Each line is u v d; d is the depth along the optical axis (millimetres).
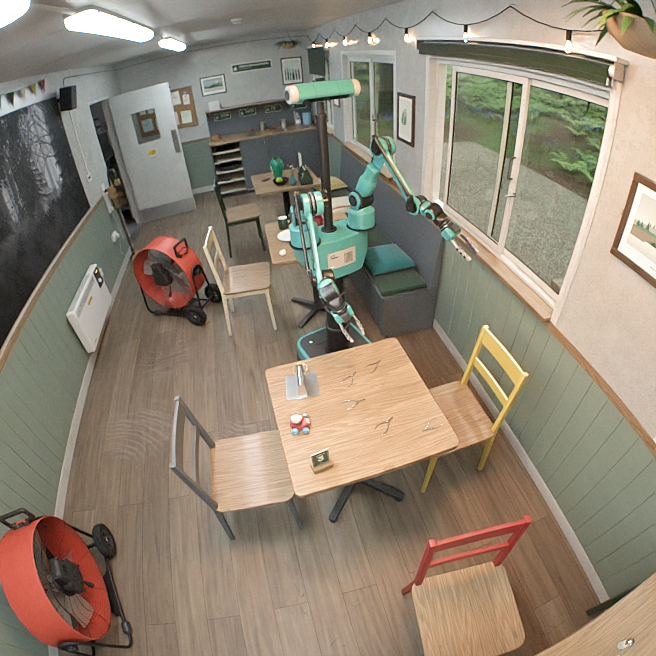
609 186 1144
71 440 2354
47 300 2398
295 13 2597
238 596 1658
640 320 1147
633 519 1227
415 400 1647
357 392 1704
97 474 2208
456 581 1290
